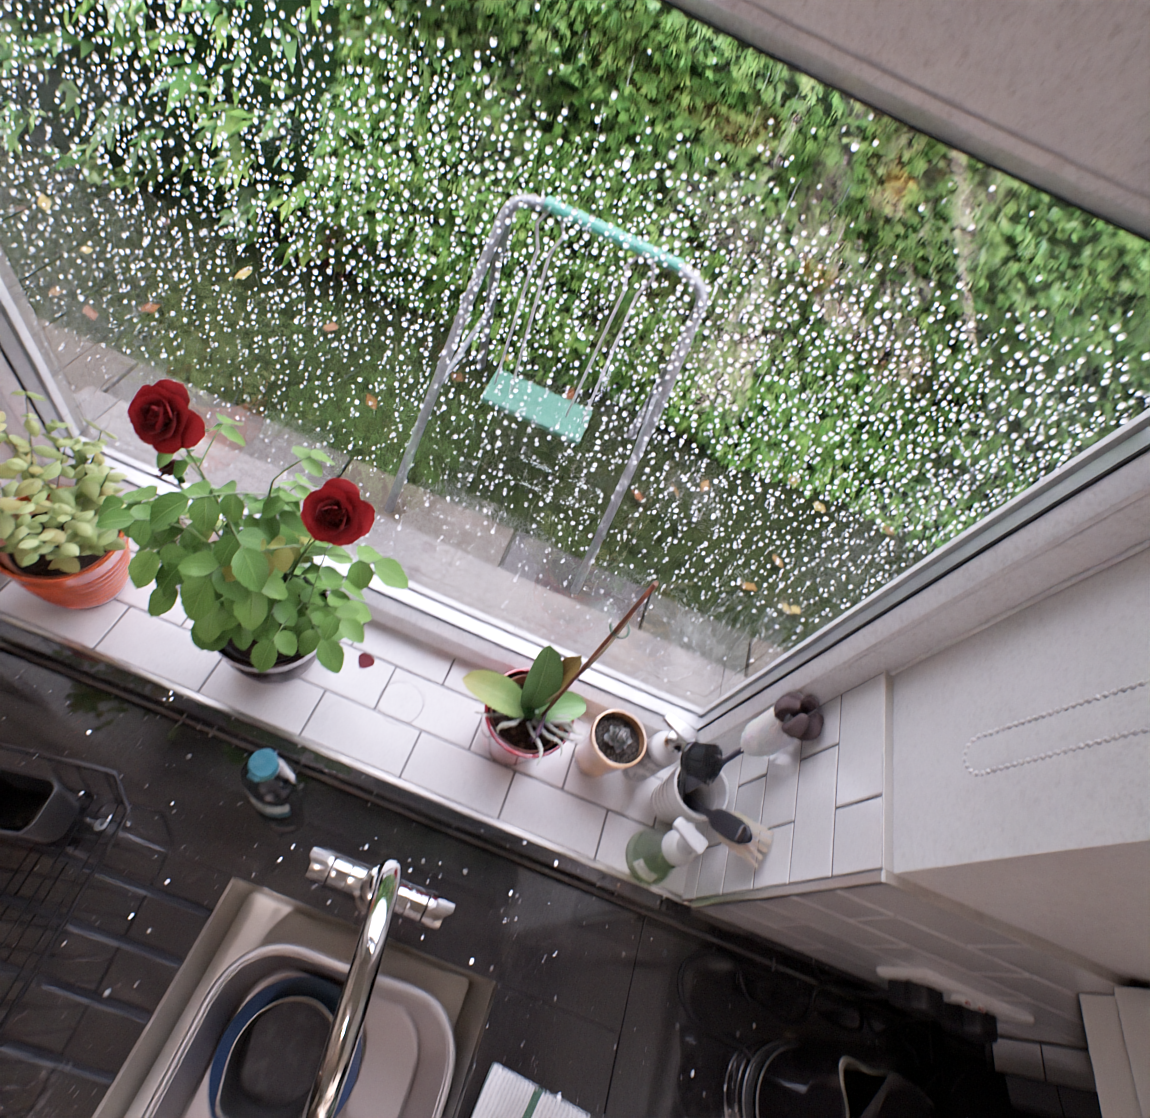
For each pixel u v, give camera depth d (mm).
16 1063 715
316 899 864
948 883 571
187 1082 853
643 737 934
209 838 866
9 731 866
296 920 1028
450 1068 856
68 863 814
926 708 645
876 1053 963
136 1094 880
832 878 651
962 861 530
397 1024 994
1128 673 467
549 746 891
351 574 696
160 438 566
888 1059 963
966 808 548
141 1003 764
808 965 915
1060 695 510
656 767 932
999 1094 830
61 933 695
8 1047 722
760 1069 880
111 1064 733
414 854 926
